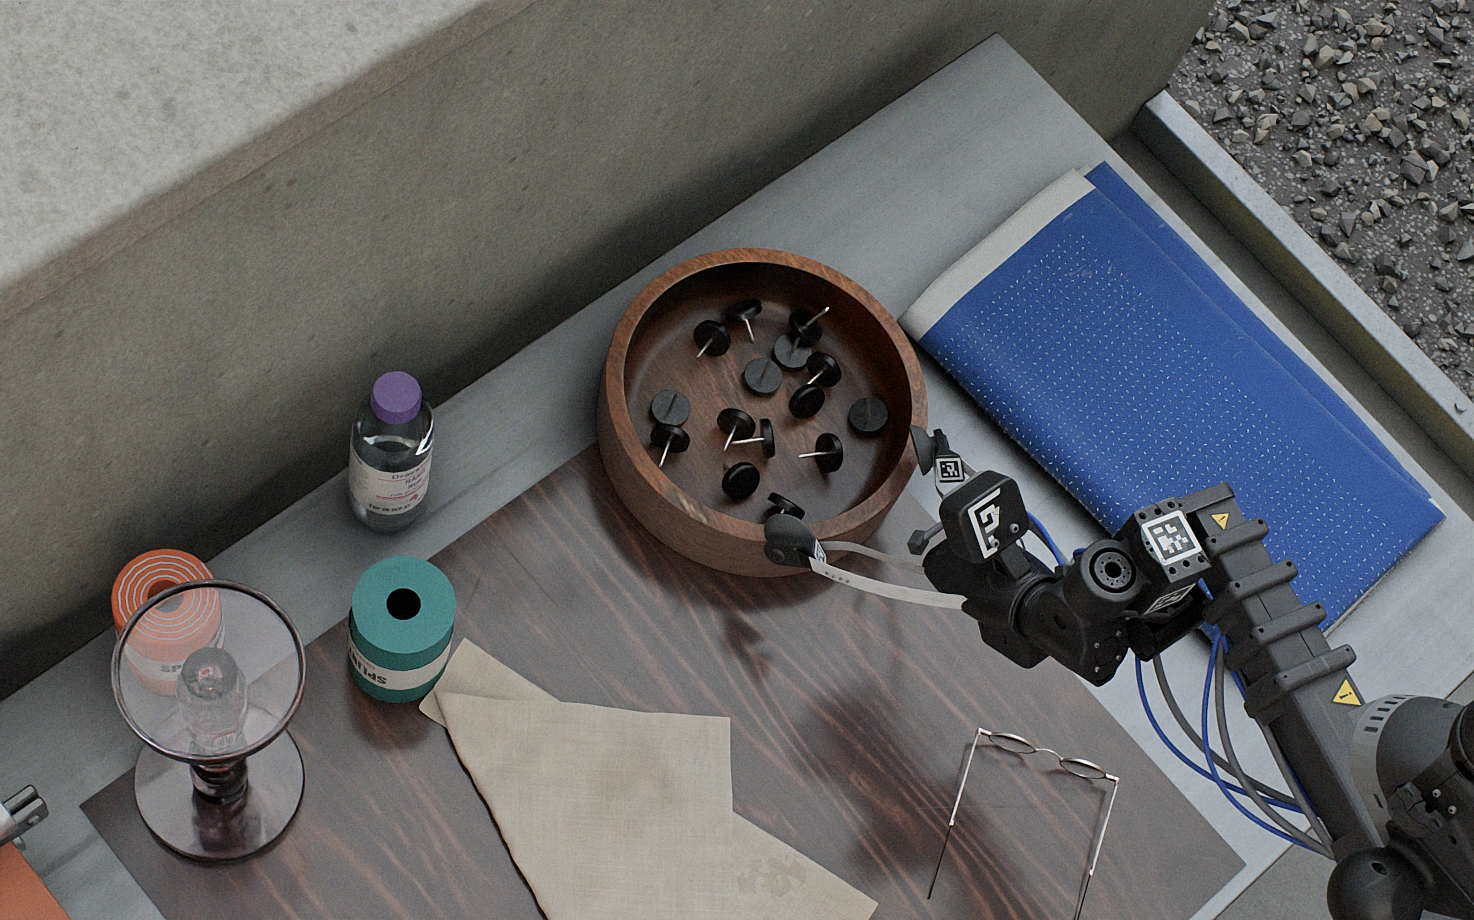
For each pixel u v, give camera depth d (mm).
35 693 1632
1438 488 1907
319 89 1304
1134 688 1782
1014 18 2182
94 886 1582
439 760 1662
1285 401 1891
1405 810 1101
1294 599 1441
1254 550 1453
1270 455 1869
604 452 1767
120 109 1275
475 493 1756
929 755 1728
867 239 1913
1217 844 1738
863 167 1942
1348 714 1409
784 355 1823
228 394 1594
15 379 1357
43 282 1248
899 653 1759
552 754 1675
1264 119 3535
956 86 1995
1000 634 1571
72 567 1640
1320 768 1404
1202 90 3555
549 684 1700
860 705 1736
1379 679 1822
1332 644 1828
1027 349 1871
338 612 1697
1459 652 1845
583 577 1741
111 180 1256
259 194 1391
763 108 1895
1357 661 1825
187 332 1471
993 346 1861
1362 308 2756
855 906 1662
